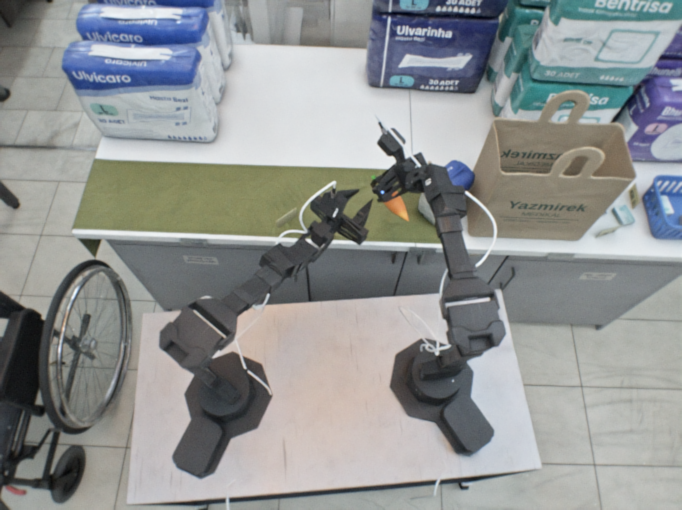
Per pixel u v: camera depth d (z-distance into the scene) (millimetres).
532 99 1323
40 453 1927
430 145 1540
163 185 1455
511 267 1665
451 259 964
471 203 1389
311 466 1205
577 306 1953
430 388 1212
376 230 1403
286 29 2843
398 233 1400
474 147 1541
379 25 1420
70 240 2344
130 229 1388
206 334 886
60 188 2471
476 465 1212
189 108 1381
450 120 1586
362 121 1577
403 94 1631
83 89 1344
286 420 1251
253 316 1371
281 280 1029
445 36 1432
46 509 1840
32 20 3007
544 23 1166
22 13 3034
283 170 1487
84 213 1406
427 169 1041
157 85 1313
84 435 1961
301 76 1658
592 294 1844
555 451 1970
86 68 1280
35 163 2536
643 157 1497
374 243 1385
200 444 1171
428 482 1727
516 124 1221
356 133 1555
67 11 3047
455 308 914
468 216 1407
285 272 1036
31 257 2300
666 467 1949
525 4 1395
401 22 1403
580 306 1952
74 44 1304
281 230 1396
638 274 1681
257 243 1398
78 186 2478
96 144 2596
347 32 2748
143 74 1284
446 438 1234
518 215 1292
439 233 994
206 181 1464
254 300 965
